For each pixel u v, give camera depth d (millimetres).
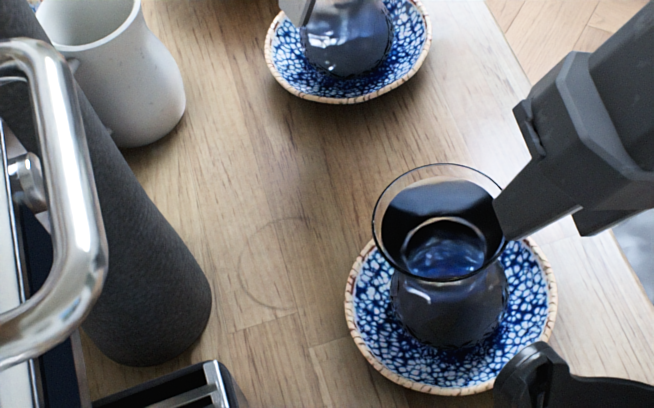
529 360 302
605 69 310
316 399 464
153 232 431
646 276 1280
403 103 566
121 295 432
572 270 482
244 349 486
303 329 487
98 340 470
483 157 533
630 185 304
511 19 1831
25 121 333
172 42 630
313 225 525
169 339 474
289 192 541
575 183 310
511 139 537
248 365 480
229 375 427
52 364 233
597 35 1771
